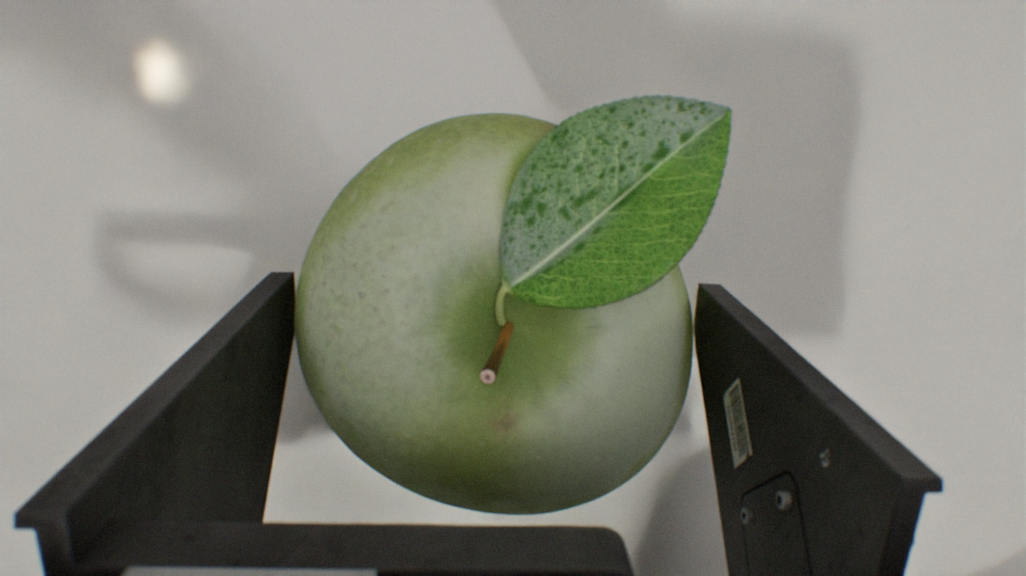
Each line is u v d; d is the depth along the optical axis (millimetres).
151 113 166
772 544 103
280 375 129
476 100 173
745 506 114
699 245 183
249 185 170
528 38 172
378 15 168
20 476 175
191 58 165
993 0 182
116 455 70
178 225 170
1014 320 196
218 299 173
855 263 188
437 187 117
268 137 169
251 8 164
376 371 117
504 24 171
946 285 192
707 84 178
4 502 176
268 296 122
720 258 185
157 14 163
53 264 168
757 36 177
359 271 116
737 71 178
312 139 170
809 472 92
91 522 65
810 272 188
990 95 185
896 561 75
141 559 64
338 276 118
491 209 117
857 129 183
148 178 168
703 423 191
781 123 181
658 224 107
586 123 111
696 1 174
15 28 160
